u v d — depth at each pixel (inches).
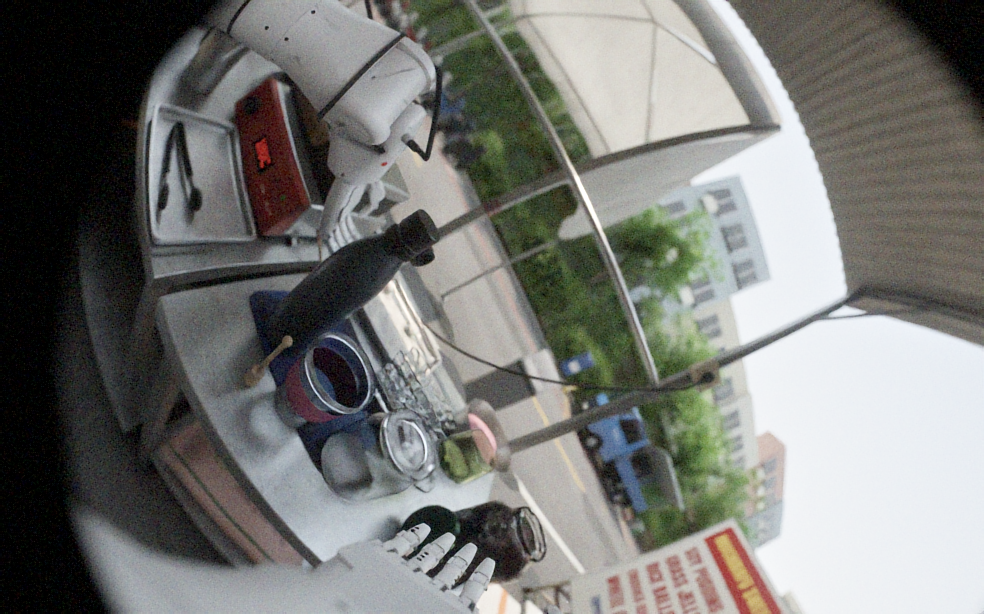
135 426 9.52
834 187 26.80
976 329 11.77
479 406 31.88
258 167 9.78
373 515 14.57
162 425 9.56
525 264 351.43
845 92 14.74
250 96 7.10
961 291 12.82
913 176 13.35
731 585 53.69
